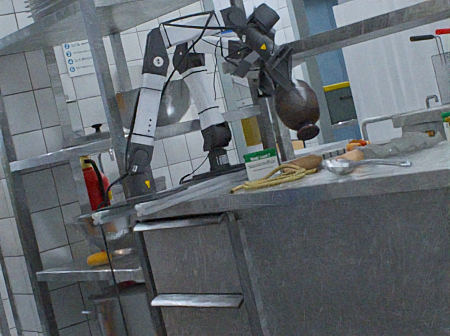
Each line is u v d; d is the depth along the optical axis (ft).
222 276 10.417
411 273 8.321
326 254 9.207
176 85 12.331
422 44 20.753
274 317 10.005
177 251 10.977
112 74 20.395
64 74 19.872
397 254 8.403
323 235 9.186
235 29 10.635
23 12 14.367
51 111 14.462
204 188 10.986
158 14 13.689
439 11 9.430
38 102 14.374
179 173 20.983
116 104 11.556
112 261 13.144
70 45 19.969
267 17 10.487
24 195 13.931
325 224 9.134
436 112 15.715
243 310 10.253
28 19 14.394
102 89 11.533
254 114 12.490
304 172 10.267
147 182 10.288
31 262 13.937
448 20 20.103
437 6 9.436
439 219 7.962
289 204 9.341
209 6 21.638
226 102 21.664
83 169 15.074
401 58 21.247
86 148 12.109
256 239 9.972
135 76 20.158
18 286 14.621
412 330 8.446
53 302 14.248
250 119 26.253
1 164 14.211
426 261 8.163
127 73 14.870
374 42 21.763
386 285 8.580
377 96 22.080
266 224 9.800
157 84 10.284
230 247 10.204
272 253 9.820
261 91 11.272
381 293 8.647
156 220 11.114
